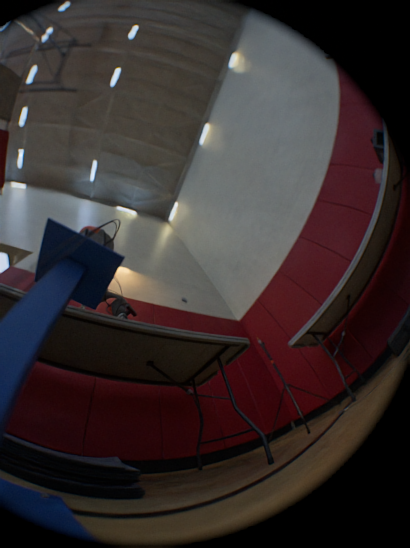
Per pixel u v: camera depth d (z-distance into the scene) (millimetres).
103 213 7216
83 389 1009
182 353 905
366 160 553
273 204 2312
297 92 1307
